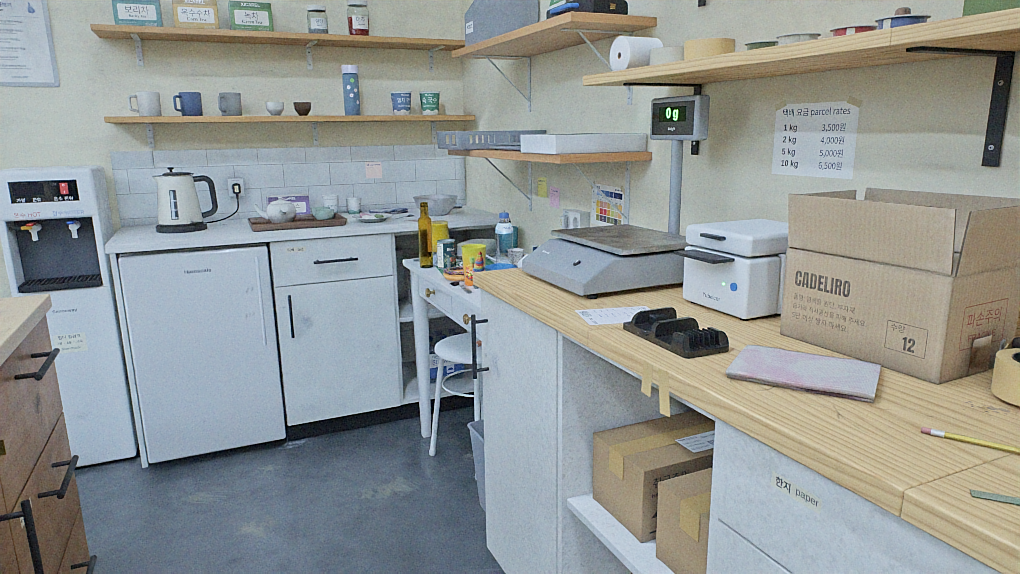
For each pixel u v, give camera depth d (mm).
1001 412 825
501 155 2134
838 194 1153
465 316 2046
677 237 1525
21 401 1199
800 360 973
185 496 2333
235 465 2547
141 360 2395
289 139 2931
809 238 1066
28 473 1191
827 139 1361
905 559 678
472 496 2306
